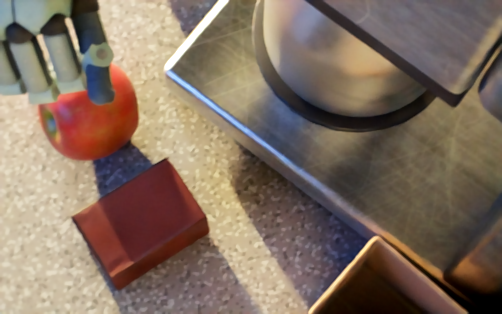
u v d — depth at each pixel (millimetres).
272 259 753
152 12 801
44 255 748
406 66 482
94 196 761
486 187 726
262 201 764
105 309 739
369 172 726
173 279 746
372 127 731
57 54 556
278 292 746
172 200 709
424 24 426
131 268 706
